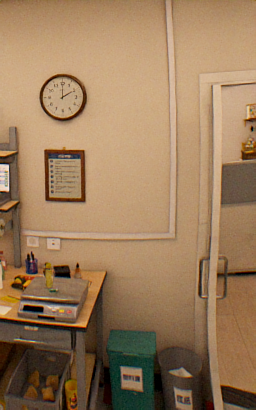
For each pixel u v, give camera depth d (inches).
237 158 320.74
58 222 105.90
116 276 99.75
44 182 108.72
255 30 104.18
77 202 105.95
